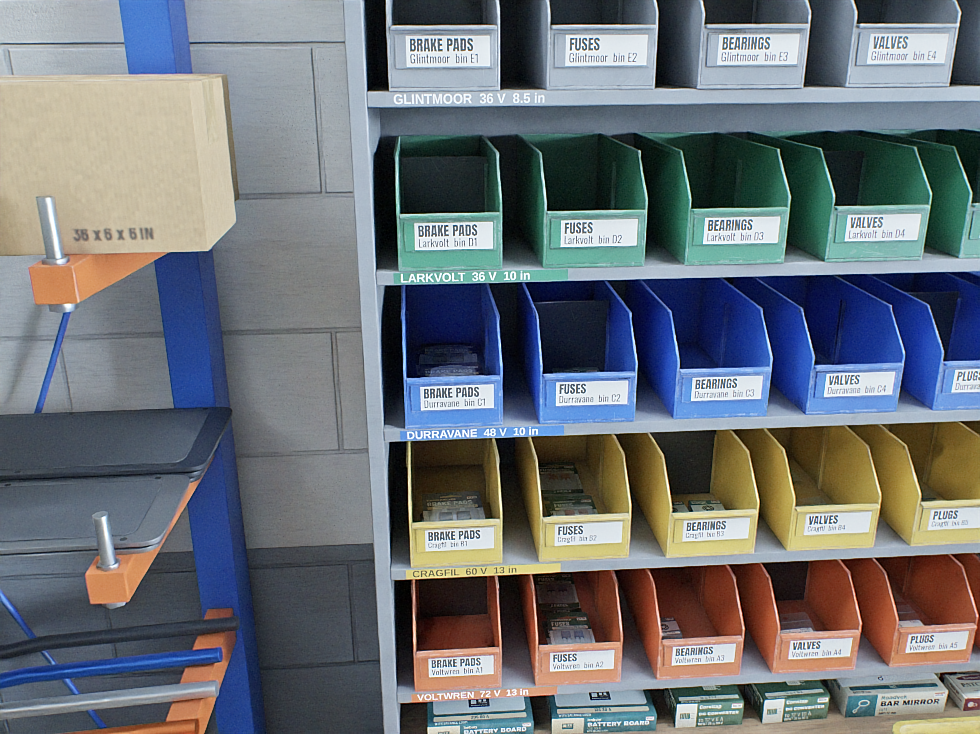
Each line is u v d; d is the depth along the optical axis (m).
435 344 1.315
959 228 1.047
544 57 0.956
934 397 1.110
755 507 1.146
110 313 1.309
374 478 1.089
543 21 0.955
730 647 1.212
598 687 1.222
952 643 1.239
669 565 1.163
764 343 1.094
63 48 1.184
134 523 0.969
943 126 1.295
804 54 0.955
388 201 1.271
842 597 1.266
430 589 1.340
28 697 1.522
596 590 1.356
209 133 0.873
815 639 1.218
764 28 0.939
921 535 1.176
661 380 1.145
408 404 1.059
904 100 0.982
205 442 1.155
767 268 1.036
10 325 1.304
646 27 0.930
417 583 1.330
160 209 0.834
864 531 1.167
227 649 1.342
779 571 1.372
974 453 1.221
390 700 1.203
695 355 1.311
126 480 1.070
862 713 1.293
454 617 1.355
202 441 1.158
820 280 1.305
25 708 1.169
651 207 1.170
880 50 0.959
